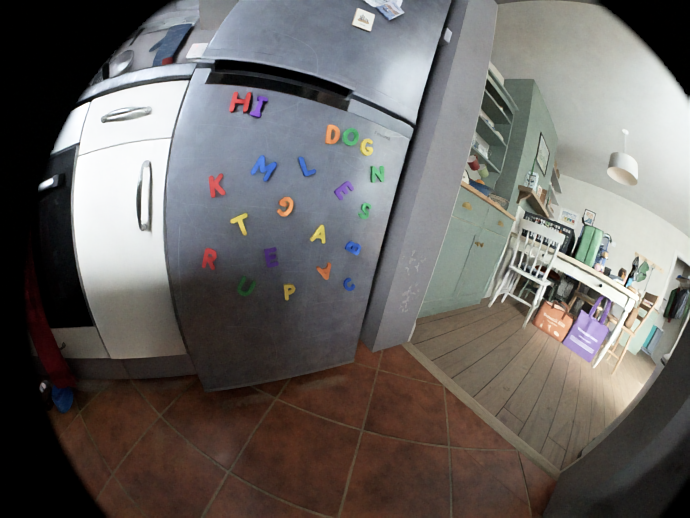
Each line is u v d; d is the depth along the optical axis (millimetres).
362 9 192
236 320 437
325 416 585
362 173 463
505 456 527
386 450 523
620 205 2007
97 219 142
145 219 248
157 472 176
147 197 232
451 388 825
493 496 385
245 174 315
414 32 285
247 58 175
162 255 309
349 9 182
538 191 1668
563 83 822
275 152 328
